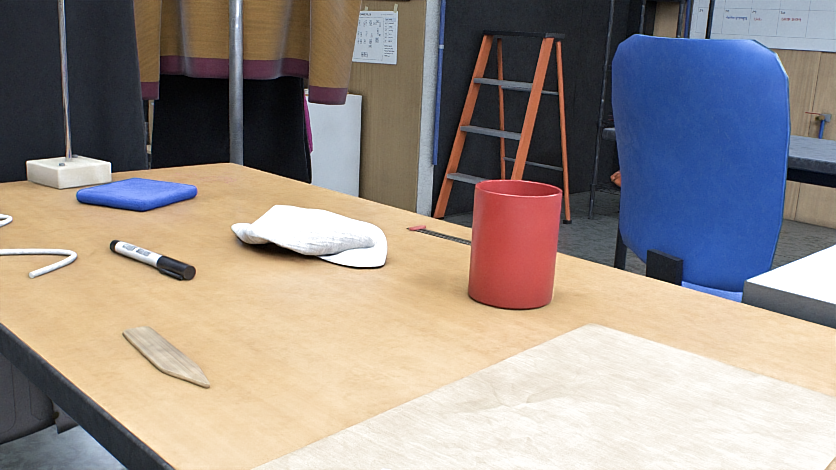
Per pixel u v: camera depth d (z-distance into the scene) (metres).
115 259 0.881
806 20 4.630
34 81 1.321
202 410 0.553
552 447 0.519
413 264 0.918
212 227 1.036
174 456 0.493
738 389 0.625
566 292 0.845
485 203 0.773
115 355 0.634
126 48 1.430
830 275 0.882
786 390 0.626
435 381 0.617
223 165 1.474
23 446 1.924
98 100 1.424
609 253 3.913
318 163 4.382
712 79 1.360
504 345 0.695
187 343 0.665
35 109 1.332
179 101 2.323
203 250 0.932
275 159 2.447
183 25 1.997
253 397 0.576
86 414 0.566
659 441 0.533
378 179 4.524
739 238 1.405
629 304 0.817
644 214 1.602
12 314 0.708
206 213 1.108
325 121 4.355
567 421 0.555
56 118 1.368
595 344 0.703
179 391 0.579
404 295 0.811
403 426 0.541
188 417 0.542
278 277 0.848
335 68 2.121
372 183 4.565
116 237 0.968
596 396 0.598
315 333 0.700
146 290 0.787
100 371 0.604
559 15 4.845
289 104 2.403
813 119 4.687
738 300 1.760
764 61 1.283
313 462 0.491
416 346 0.683
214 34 1.993
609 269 0.937
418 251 0.972
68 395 0.586
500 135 4.163
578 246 4.014
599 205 5.011
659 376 0.643
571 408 0.574
